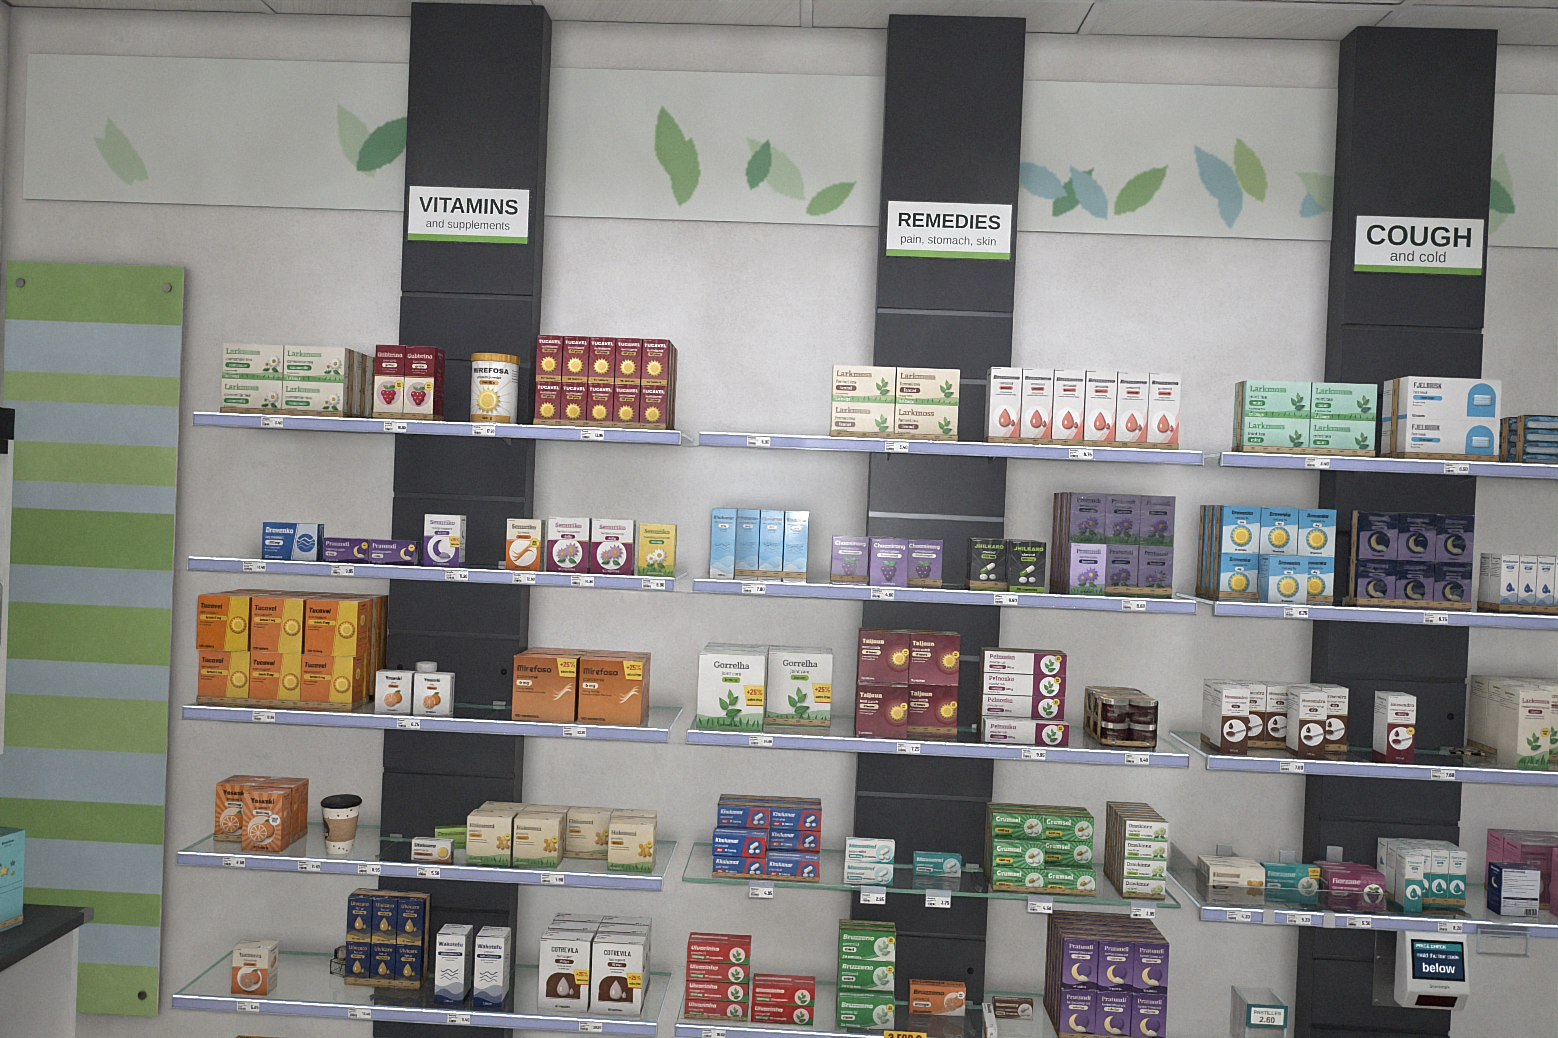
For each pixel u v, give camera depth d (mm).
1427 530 2269
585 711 2280
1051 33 2455
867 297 2475
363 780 2526
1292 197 2433
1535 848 2273
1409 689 2360
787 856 2284
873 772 2403
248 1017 2541
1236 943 2457
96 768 2526
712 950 2277
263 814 2311
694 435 2491
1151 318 2452
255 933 2538
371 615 2381
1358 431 2217
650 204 2484
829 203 2470
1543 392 2423
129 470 2517
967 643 2394
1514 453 2284
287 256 2522
